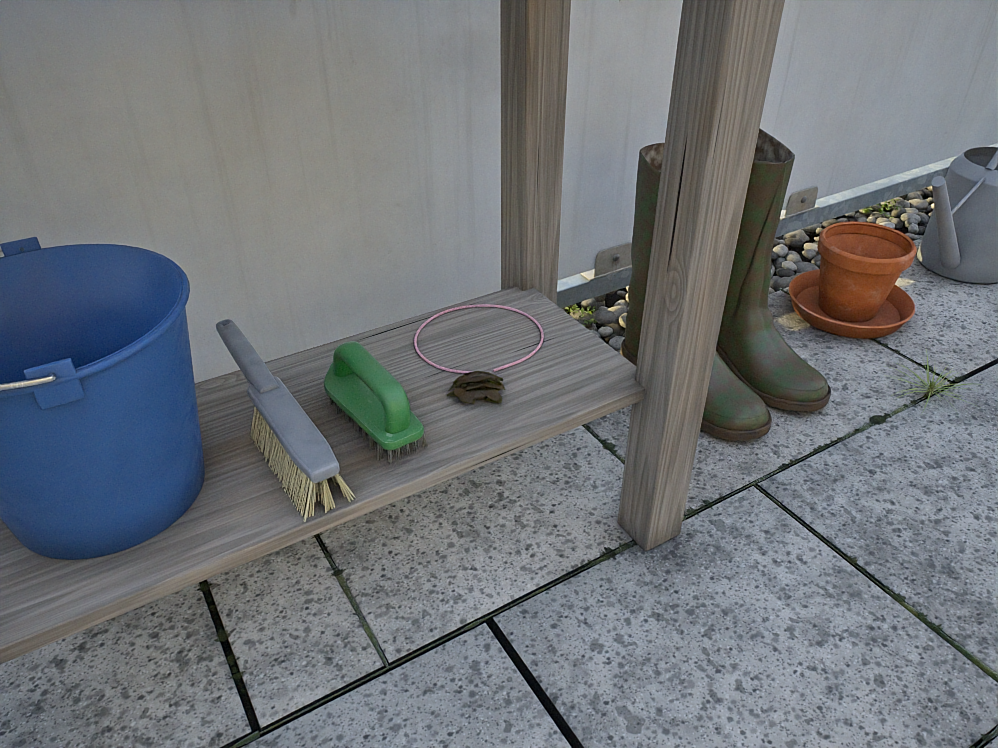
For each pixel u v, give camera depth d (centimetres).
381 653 88.3
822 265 141.7
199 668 86.8
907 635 89.8
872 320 143.5
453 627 91.0
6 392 54.3
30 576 67.3
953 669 86.3
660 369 84.8
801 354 136.1
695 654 87.8
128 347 58.6
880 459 114.0
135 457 64.3
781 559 98.9
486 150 117.9
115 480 64.2
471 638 89.8
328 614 92.5
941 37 161.1
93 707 83.3
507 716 82.0
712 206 72.6
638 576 96.8
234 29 91.6
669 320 80.8
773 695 83.8
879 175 174.8
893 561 98.6
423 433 78.8
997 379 129.6
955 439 117.5
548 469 112.5
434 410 85.4
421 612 92.6
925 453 115.0
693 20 65.8
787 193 161.0
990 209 146.9
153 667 87.0
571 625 91.0
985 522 103.9
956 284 155.4
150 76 89.5
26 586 66.4
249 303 110.3
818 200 172.0
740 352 127.4
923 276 158.2
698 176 70.8
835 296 141.2
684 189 72.9
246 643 89.4
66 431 58.9
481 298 105.1
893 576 96.7
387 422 75.7
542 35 88.2
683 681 85.1
